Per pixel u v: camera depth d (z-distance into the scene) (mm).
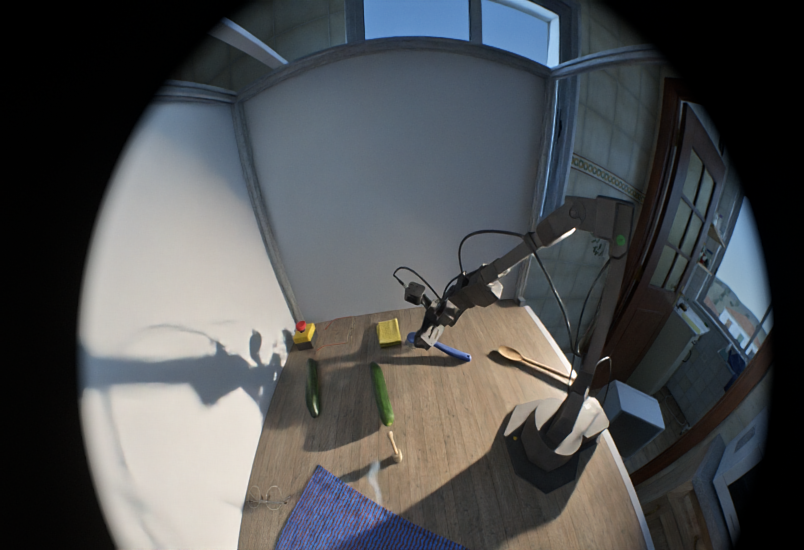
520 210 564
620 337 1054
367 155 419
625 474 314
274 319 553
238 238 360
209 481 227
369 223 547
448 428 451
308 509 326
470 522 319
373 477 382
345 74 259
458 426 453
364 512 333
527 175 486
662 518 322
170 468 144
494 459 396
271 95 231
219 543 196
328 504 338
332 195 470
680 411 1111
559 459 317
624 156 440
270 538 273
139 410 103
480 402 492
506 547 281
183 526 131
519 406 466
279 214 459
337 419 471
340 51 201
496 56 237
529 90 306
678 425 1027
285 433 438
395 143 410
